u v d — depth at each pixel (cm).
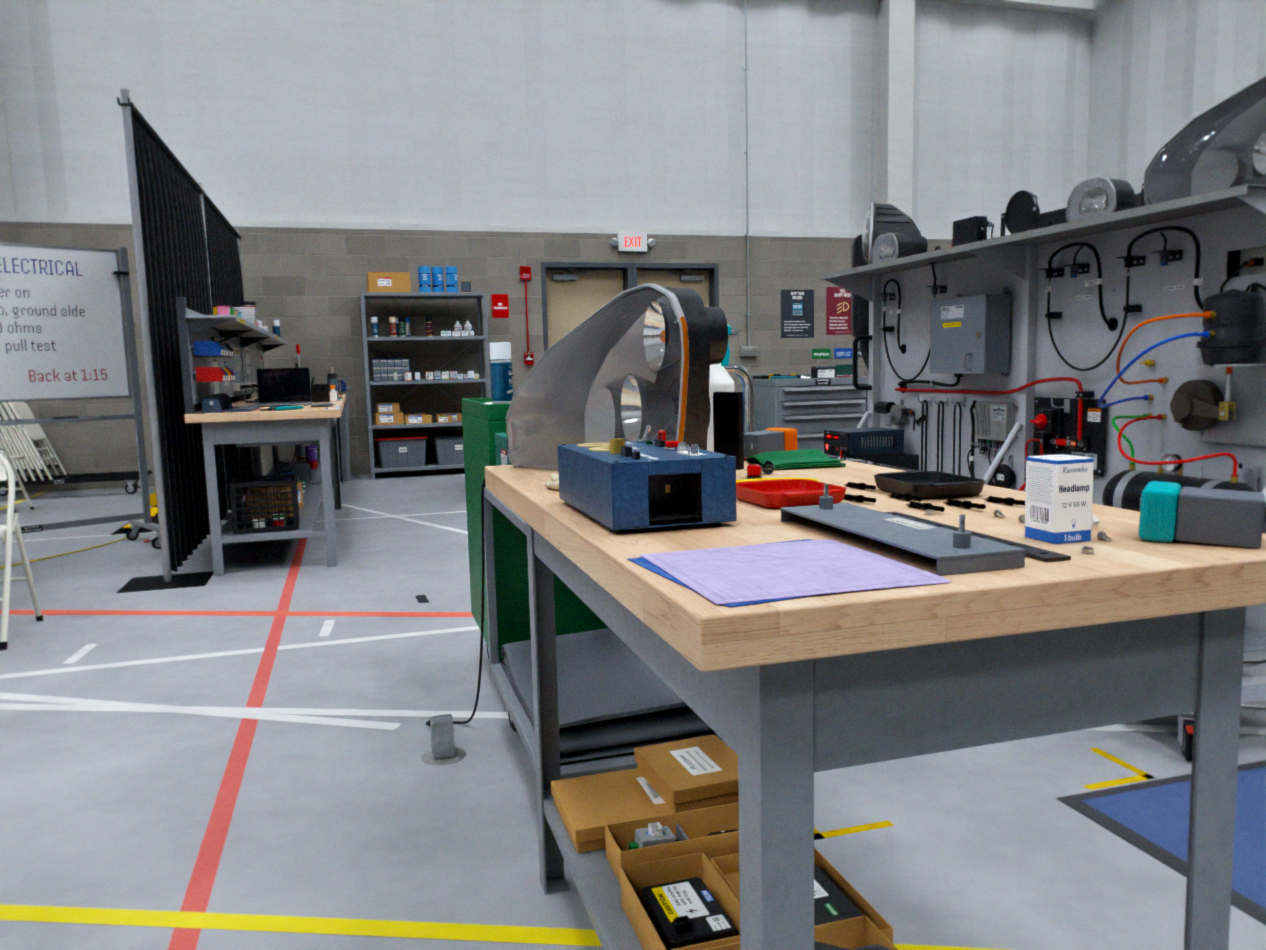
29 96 876.3
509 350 289.2
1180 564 85.0
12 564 542.7
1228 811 95.7
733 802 174.4
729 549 95.5
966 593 77.7
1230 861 96.5
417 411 993.5
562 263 1021.0
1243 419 270.5
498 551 280.8
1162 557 88.1
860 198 1126.5
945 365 386.1
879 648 75.9
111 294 577.9
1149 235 300.7
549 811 182.6
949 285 401.5
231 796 238.0
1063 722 89.0
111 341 579.7
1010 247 347.1
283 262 940.2
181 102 908.6
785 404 599.9
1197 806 94.4
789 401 604.2
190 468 557.3
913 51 1073.9
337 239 952.5
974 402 390.0
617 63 1027.4
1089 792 228.7
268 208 942.3
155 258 494.1
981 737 86.4
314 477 784.6
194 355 498.2
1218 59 1026.4
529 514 140.3
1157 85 1106.2
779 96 1083.1
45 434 896.4
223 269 766.7
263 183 939.2
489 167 998.9
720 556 92.1
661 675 106.8
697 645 71.9
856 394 617.5
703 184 1068.9
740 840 85.0
